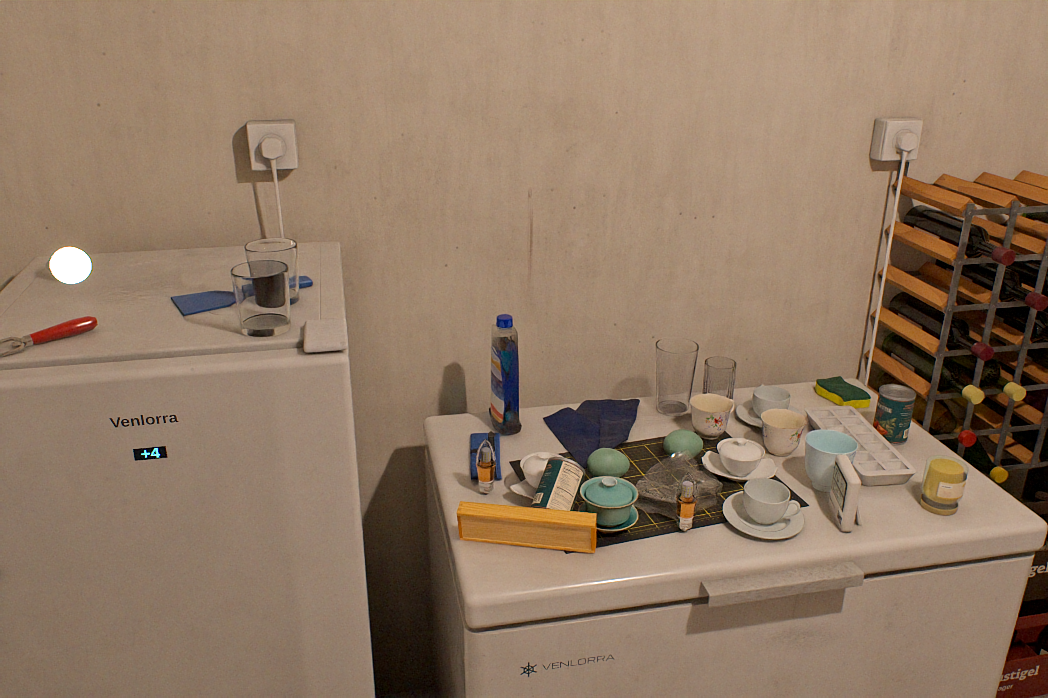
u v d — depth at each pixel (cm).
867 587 146.2
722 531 146.4
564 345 198.8
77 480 120.0
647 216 191.1
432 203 180.4
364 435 197.0
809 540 144.1
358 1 163.2
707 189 191.6
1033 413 206.7
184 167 168.0
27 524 120.9
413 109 172.6
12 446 116.4
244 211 173.3
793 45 183.4
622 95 180.0
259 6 160.2
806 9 181.0
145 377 116.6
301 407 122.7
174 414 119.3
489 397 199.8
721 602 135.8
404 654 222.4
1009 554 150.0
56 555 123.5
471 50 170.6
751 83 184.6
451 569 148.1
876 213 202.3
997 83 196.2
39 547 122.5
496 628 134.8
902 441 173.2
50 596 125.7
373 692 144.7
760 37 181.3
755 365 211.2
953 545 146.1
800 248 201.7
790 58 184.3
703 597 141.6
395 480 203.0
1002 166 204.5
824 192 197.6
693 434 165.5
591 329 198.6
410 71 169.8
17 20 153.3
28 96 158.0
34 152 161.7
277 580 132.4
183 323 131.2
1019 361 196.1
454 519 149.5
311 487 127.7
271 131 163.8
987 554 148.5
